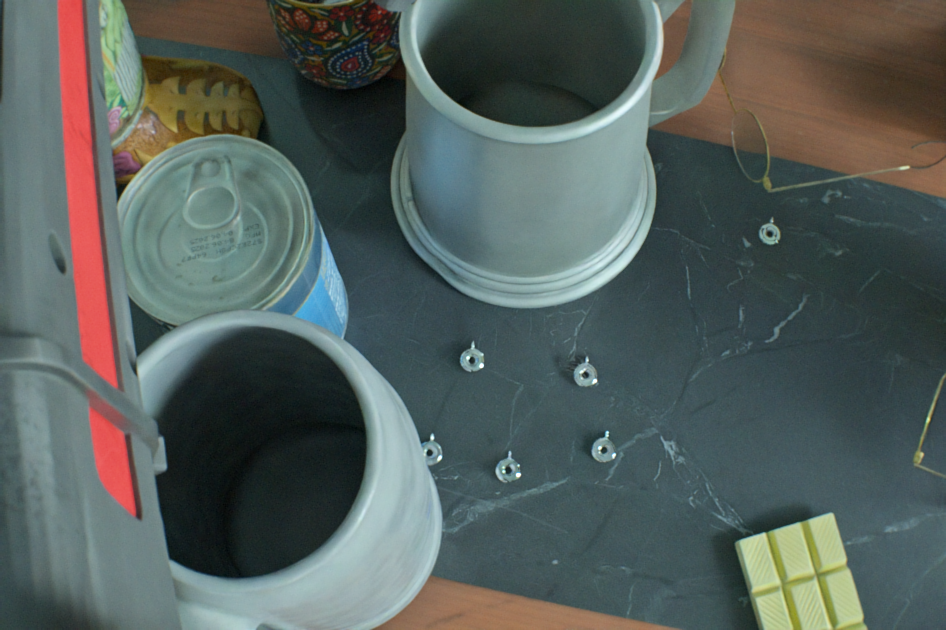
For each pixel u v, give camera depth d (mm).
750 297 557
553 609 510
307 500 517
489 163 445
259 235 451
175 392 394
